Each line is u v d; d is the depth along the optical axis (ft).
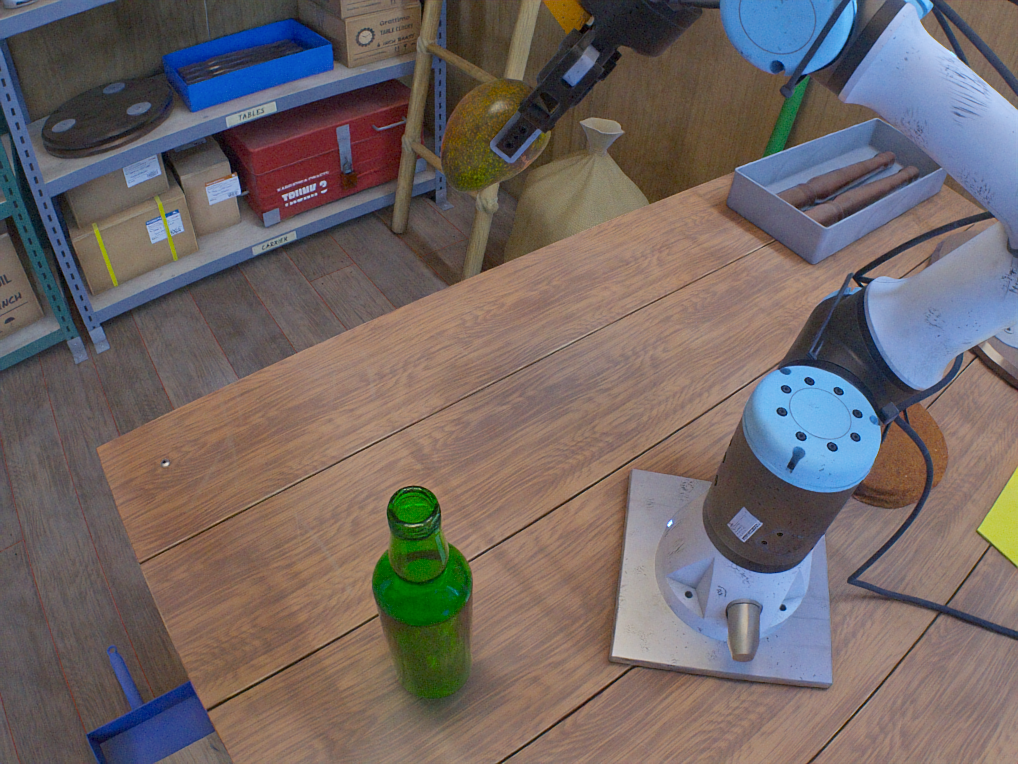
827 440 1.347
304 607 1.798
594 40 1.424
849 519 2.056
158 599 1.770
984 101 0.891
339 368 2.380
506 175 1.732
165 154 6.498
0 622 4.128
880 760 1.544
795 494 1.370
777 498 1.404
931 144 0.969
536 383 2.377
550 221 5.492
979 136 0.902
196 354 5.980
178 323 6.234
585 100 6.165
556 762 1.560
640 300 2.689
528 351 2.476
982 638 1.768
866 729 1.605
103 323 6.199
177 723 3.856
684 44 4.975
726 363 2.485
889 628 1.804
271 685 1.644
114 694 3.926
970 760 1.522
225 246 6.507
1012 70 3.097
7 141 5.339
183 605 1.767
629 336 2.552
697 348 2.529
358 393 2.310
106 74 5.841
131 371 5.807
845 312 1.602
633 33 1.396
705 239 2.988
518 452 2.182
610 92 5.862
